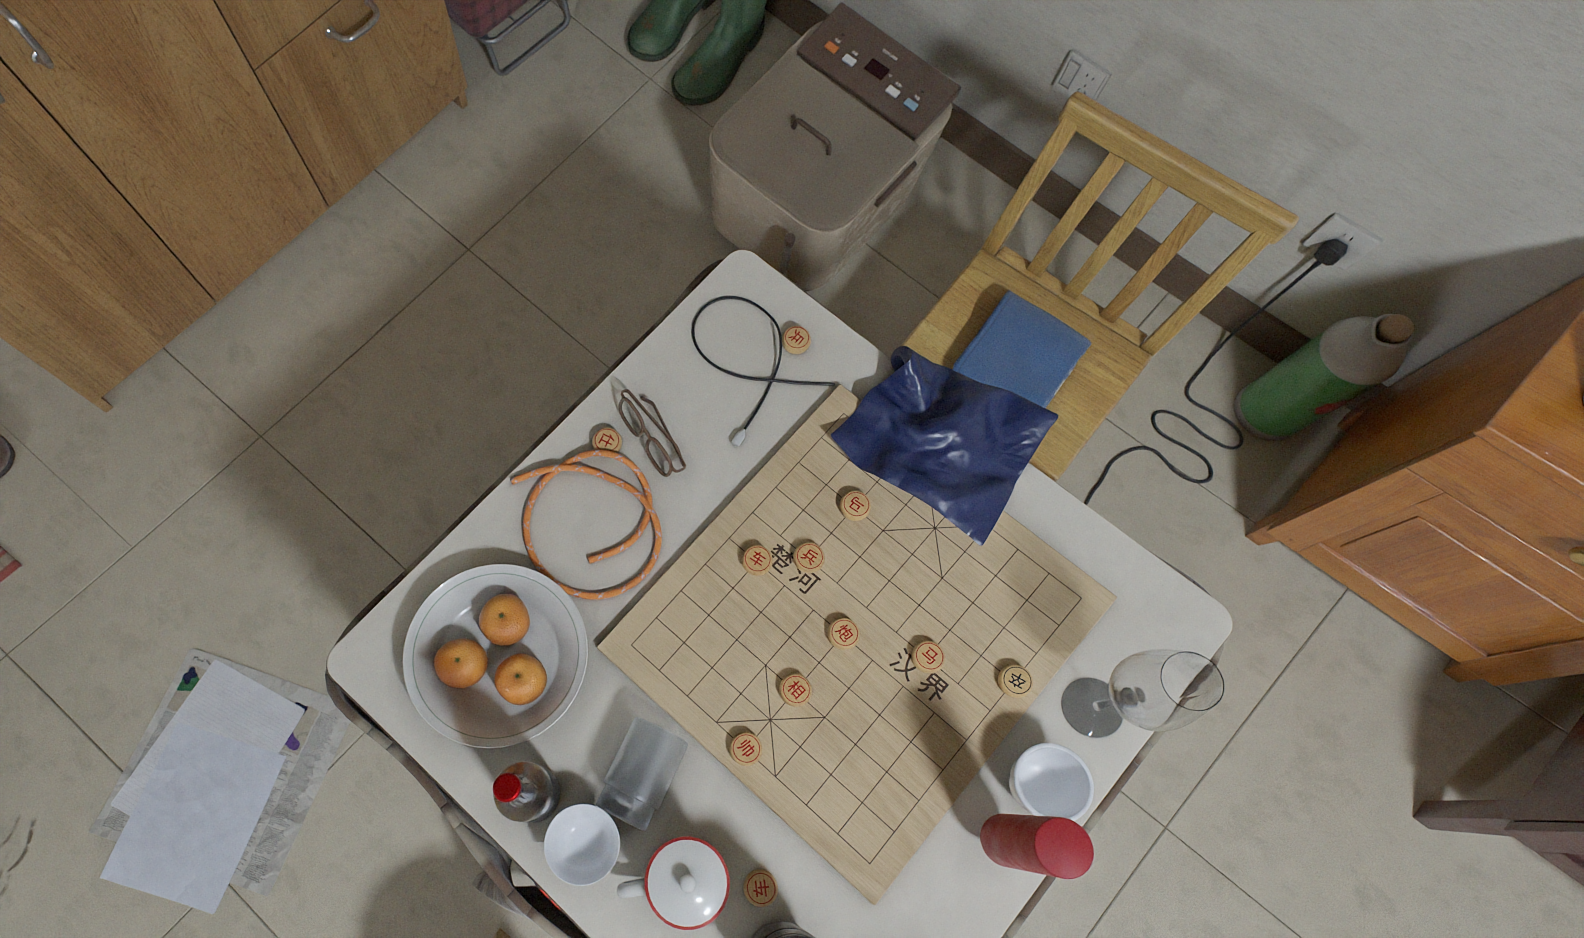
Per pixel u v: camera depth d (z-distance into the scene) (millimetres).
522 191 2249
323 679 1922
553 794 1068
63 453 2060
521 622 1177
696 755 1176
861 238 2099
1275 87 1715
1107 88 1923
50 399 2095
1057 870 943
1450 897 1815
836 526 1248
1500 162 1585
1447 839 1842
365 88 2006
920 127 1954
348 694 1205
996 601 1220
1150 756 1880
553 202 2241
